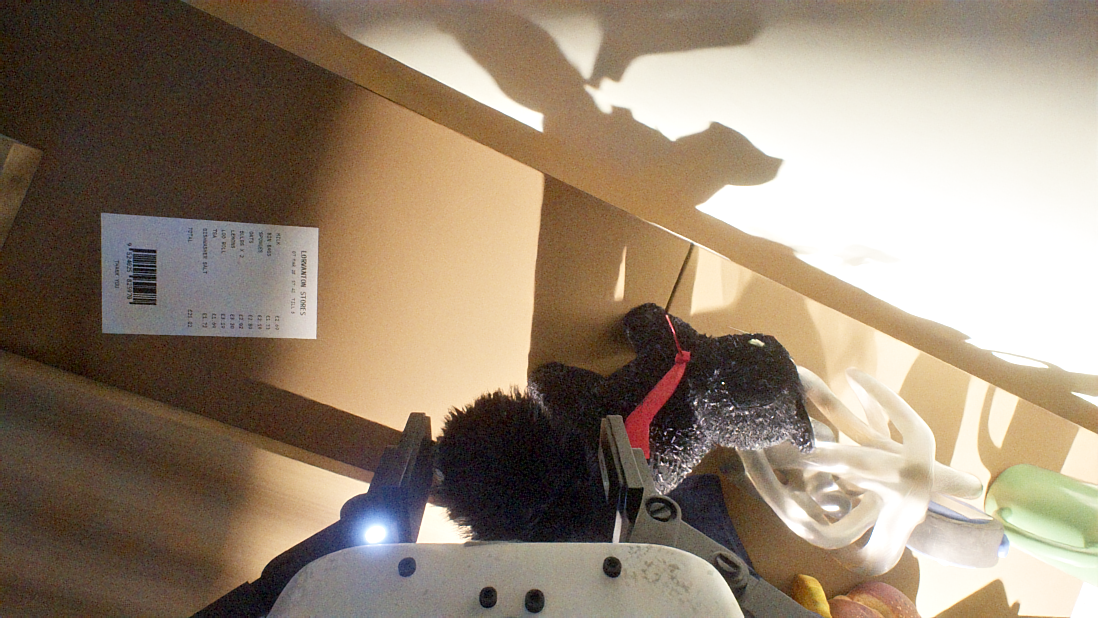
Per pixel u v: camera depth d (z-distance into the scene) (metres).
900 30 0.144
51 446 0.262
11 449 0.258
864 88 0.173
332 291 0.301
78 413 0.263
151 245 0.279
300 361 0.300
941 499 0.367
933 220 0.243
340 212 0.298
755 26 0.164
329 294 0.301
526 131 0.345
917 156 0.198
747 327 0.359
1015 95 0.150
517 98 0.296
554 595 0.095
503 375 0.326
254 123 0.286
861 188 0.240
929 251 0.279
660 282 0.343
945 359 0.513
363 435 0.311
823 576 0.389
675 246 0.343
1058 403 0.506
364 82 0.380
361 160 0.299
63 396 0.261
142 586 0.276
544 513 0.181
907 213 0.246
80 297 0.275
